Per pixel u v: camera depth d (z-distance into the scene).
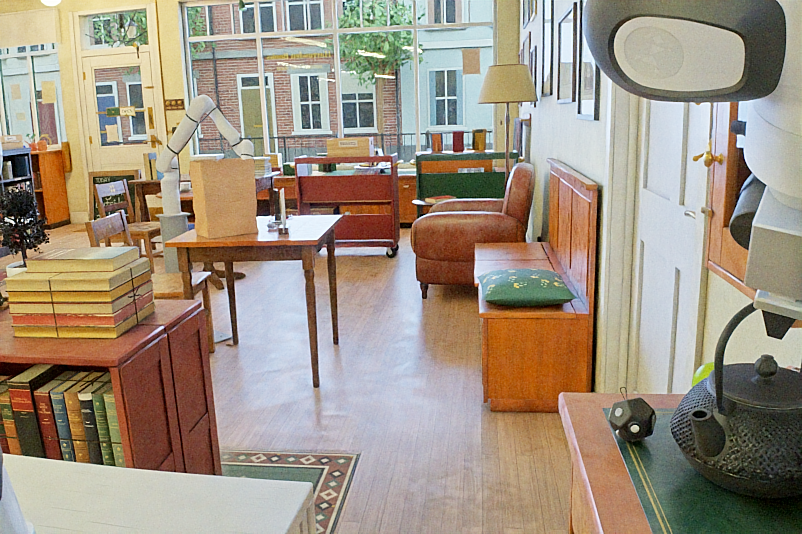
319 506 2.117
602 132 2.511
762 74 0.321
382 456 2.428
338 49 7.688
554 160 3.732
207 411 1.866
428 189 5.647
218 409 2.864
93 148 8.171
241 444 2.548
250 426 2.697
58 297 1.523
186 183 4.923
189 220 7.762
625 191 2.326
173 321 1.670
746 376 0.602
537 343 2.673
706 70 0.331
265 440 2.575
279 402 2.916
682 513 0.561
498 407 2.754
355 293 4.663
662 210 1.973
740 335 1.183
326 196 5.771
